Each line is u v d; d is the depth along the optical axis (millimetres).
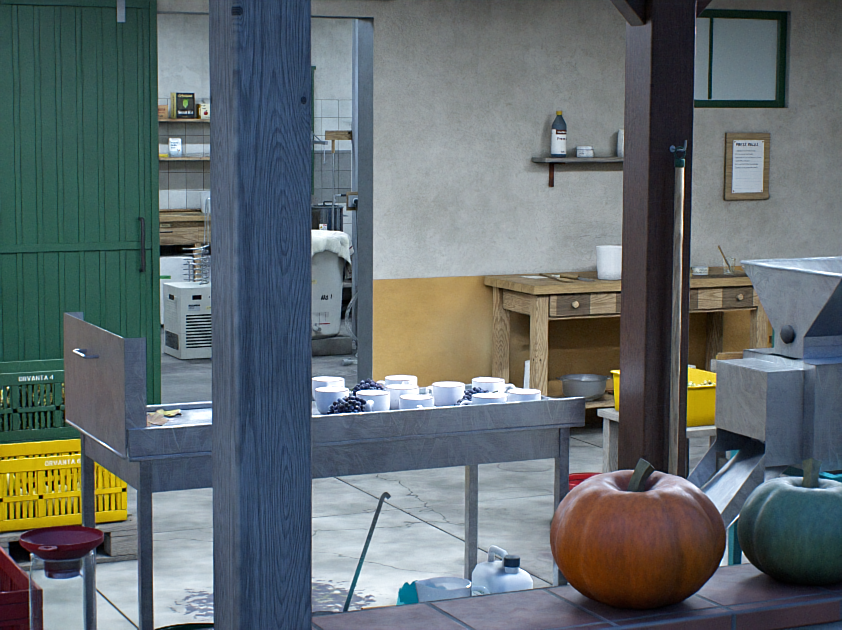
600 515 2664
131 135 8742
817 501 2812
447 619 2657
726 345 10410
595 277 9633
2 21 8427
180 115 14615
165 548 7186
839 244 10674
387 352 9511
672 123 4797
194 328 12520
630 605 2691
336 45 15312
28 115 8524
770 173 10415
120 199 8747
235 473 2434
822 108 10520
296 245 2430
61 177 8615
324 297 12687
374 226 9406
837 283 5449
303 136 2418
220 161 2435
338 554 7106
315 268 12616
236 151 2384
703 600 2767
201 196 14710
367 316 9521
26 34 8480
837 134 10584
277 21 2385
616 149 9968
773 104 10414
